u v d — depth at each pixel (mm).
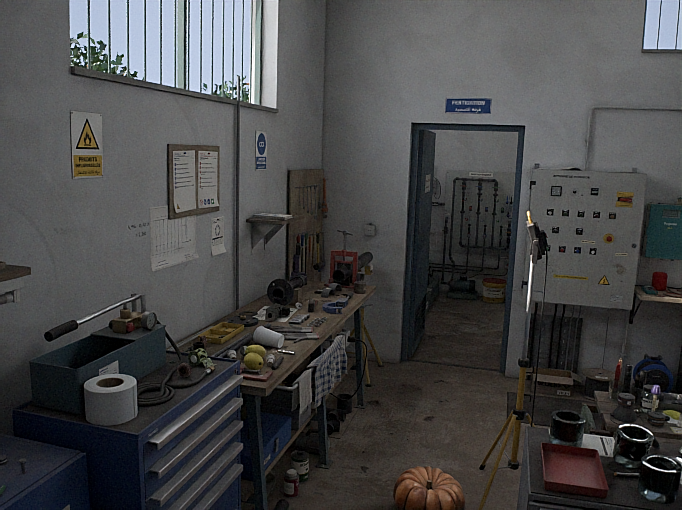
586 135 4478
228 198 3438
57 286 2148
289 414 3121
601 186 4264
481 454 3602
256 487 2532
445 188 7736
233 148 3448
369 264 4729
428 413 4173
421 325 5991
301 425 3163
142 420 1785
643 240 4435
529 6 4442
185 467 1940
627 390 3053
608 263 4333
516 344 4869
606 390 4456
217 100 3177
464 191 7591
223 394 2116
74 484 1652
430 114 4770
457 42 4626
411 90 4781
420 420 4057
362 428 3912
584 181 4291
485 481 3294
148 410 1856
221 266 3419
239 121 3430
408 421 4037
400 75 4786
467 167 7619
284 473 3320
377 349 5203
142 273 2666
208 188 3172
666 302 4503
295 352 2763
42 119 2010
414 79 4761
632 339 4614
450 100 4708
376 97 4866
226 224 3439
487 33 4556
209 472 2090
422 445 3700
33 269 2027
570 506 1735
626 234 4268
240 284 3687
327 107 4989
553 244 4419
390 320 5130
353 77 4891
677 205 4294
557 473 1699
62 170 2126
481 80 4623
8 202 1897
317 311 3498
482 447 3692
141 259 2651
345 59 4885
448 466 3451
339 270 4058
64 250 2170
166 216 2820
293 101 4319
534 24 4453
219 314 3440
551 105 4512
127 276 2559
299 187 4378
